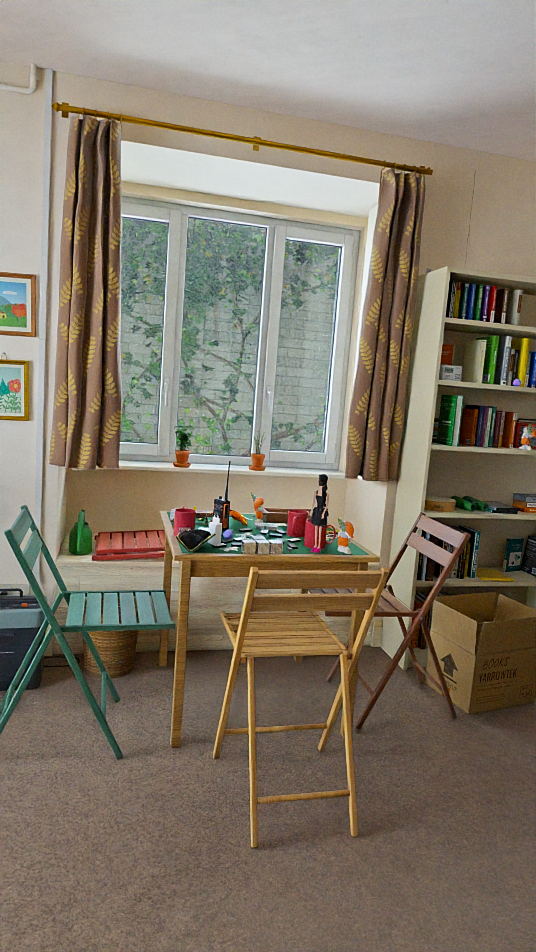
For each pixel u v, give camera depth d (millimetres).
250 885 1620
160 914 1510
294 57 2298
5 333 2620
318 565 2245
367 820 1904
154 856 1695
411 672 2975
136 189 3183
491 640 2588
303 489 3634
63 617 2865
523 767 2251
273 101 2657
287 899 1584
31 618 2483
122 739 2237
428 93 2489
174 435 3487
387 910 1573
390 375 2969
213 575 2158
